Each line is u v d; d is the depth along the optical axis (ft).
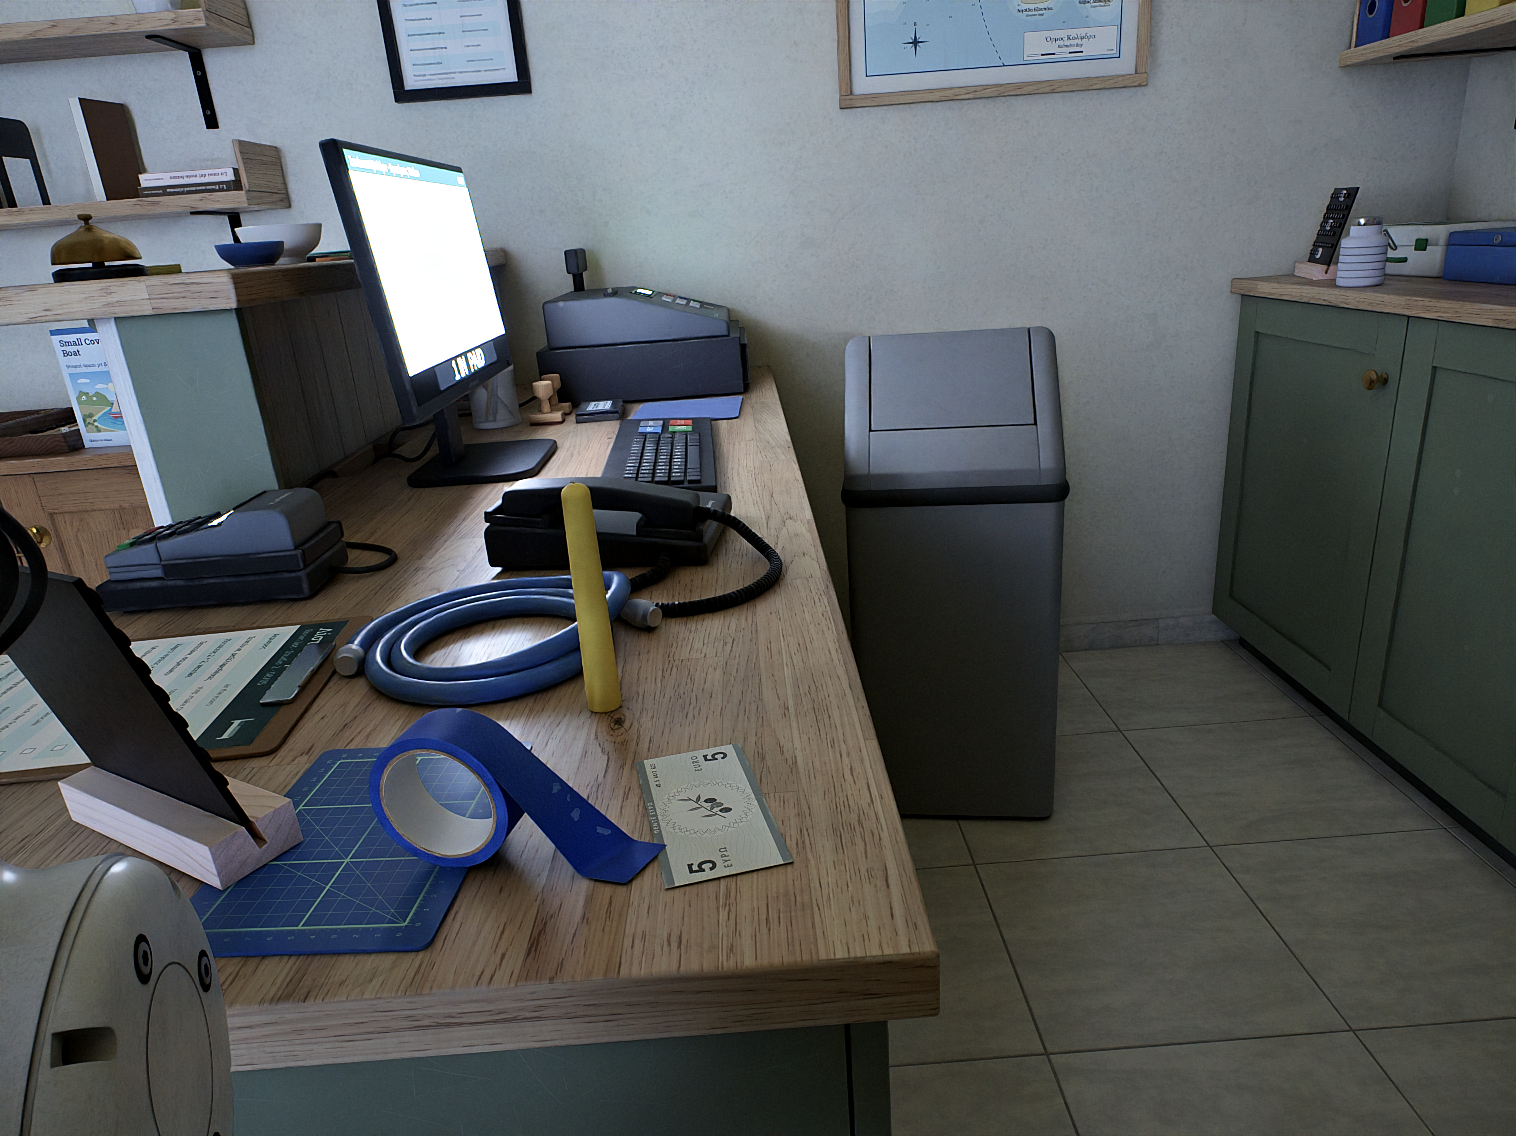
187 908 0.804
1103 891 5.089
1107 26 6.311
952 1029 4.302
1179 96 6.495
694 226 6.684
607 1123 1.491
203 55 6.252
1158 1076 3.996
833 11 6.268
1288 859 5.226
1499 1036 4.061
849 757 1.814
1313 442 6.163
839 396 7.107
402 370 3.510
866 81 6.382
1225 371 7.125
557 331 5.709
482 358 4.527
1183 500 7.450
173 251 6.644
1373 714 5.723
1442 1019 4.164
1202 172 6.660
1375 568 5.601
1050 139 6.562
